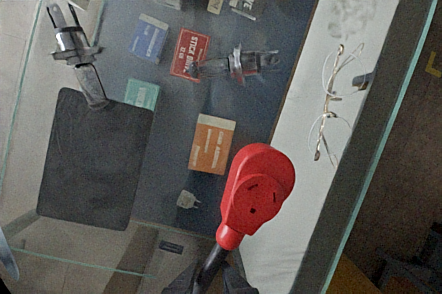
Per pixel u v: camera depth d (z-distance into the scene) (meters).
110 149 0.377
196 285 0.218
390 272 1.322
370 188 1.366
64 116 0.360
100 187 0.384
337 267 0.910
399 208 1.418
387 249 1.454
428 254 1.443
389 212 1.412
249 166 0.198
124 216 0.397
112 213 0.393
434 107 1.345
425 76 1.307
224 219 0.204
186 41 0.365
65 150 0.367
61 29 0.165
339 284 0.805
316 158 0.237
